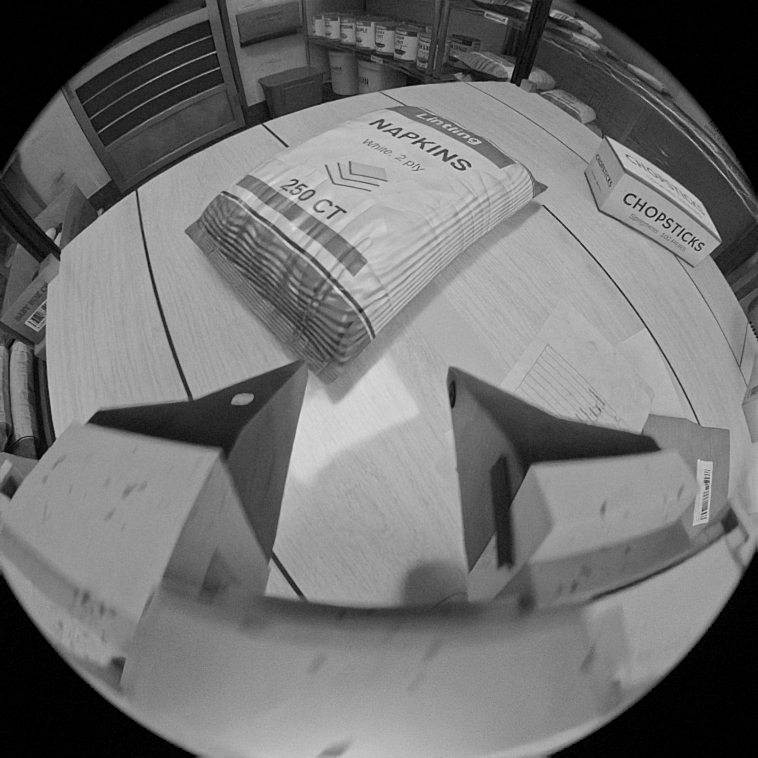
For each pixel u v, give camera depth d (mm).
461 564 202
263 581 57
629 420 236
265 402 64
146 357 247
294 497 216
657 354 262
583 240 307
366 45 981
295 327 230
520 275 283
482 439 65
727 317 295
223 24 845
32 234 220
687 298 295
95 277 279
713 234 240
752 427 222
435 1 521
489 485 58
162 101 1105
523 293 276
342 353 213
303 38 1208
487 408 66
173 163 1539
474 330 262
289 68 1397
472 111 399
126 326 257
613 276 292
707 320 286
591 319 271
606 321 271
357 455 228
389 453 229
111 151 1146
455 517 214
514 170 247
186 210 307
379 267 203
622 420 237
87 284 276
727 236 524
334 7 1037
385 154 232
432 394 243
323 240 201
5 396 622
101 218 314
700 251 282
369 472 224
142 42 642
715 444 219
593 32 333
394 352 253
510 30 684
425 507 216
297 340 229
